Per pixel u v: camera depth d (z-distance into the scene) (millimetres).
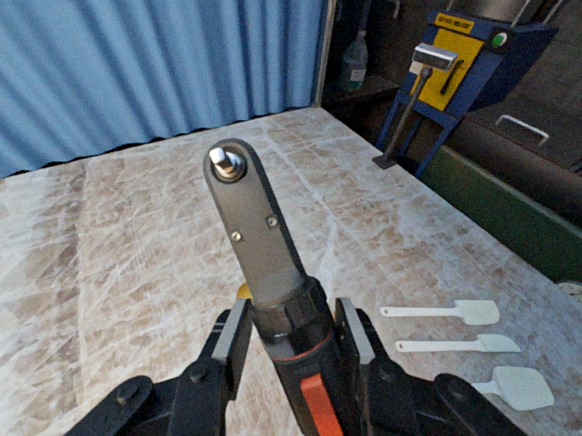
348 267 486
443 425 59
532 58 940
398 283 470
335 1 684
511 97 1106
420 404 63
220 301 424
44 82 507
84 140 626
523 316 443
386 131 1356
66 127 589
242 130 799
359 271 482
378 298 447
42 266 442
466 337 412
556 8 836
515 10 795
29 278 426
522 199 806
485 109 914
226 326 88
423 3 1268
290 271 97
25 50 462
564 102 964
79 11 464
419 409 61
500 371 365
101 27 506
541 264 828
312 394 85
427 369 376
